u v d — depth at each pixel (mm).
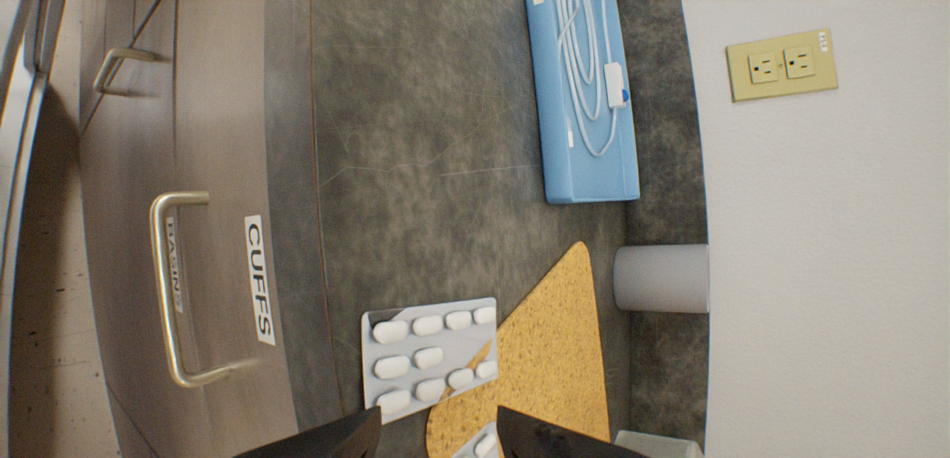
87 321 661
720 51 428
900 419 336
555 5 331
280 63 148
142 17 298
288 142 146
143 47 294
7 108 480
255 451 77
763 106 407
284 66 146
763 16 395
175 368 185
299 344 151
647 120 471
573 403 317
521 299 253
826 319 380
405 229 171
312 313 144
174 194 191
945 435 311
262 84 164
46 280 609
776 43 387
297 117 141
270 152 154
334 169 142
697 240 447
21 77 493
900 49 321
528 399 250
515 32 267
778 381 411
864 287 357
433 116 190
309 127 137
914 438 328
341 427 101
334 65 142
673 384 469
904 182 330
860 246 358
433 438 173
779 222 406
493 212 230
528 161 270
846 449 367
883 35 328
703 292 375
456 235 200
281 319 158
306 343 148
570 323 314
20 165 502
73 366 633
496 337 221
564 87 330
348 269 145
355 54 151
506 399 227
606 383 407
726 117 432
